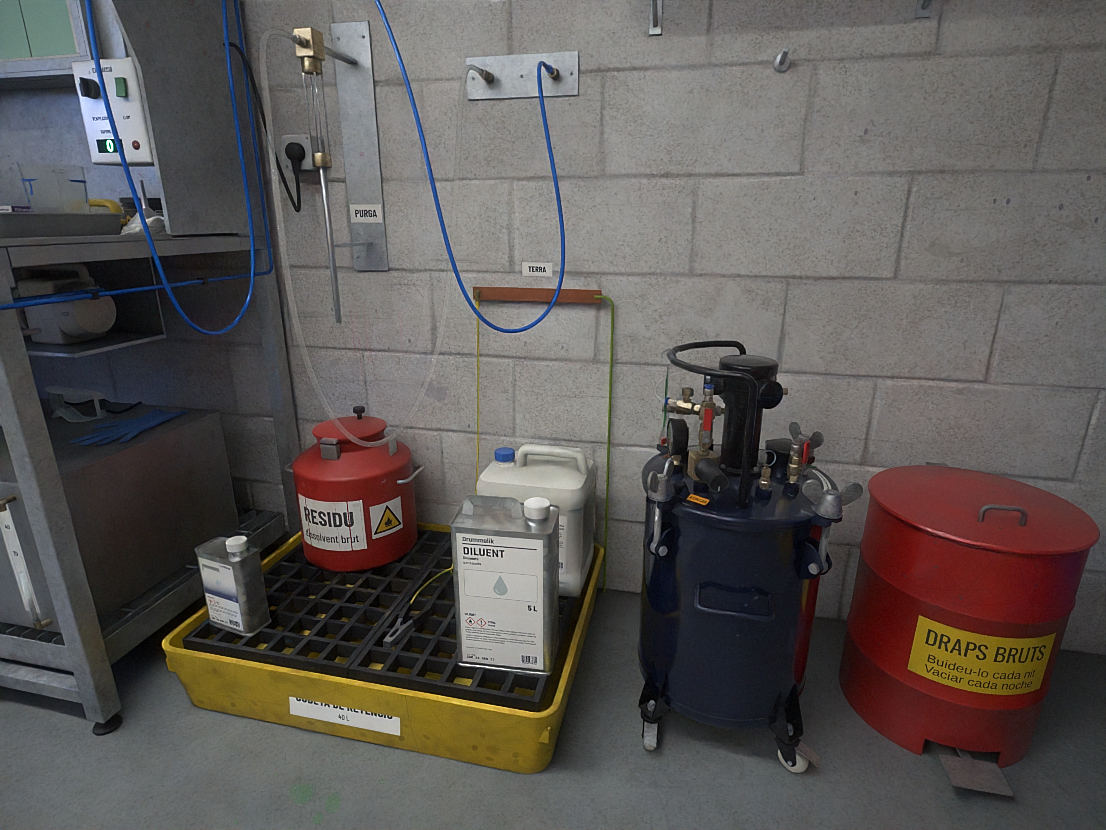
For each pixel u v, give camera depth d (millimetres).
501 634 1074
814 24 1132
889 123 1152
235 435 1719
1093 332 1177
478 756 1071
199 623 1251
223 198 1332
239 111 1359
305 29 1162
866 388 1302
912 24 1099
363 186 1413
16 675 1171
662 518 1021
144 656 1353
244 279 1564
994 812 1000
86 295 1032
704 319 1335
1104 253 1136
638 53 1211
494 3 1243
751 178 1234
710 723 1054
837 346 1290
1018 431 1259
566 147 1294
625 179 1289
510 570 1032
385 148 1382
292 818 989
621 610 1512
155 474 1318
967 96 1112
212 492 1481
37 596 1164
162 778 1060
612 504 1518
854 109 1157
